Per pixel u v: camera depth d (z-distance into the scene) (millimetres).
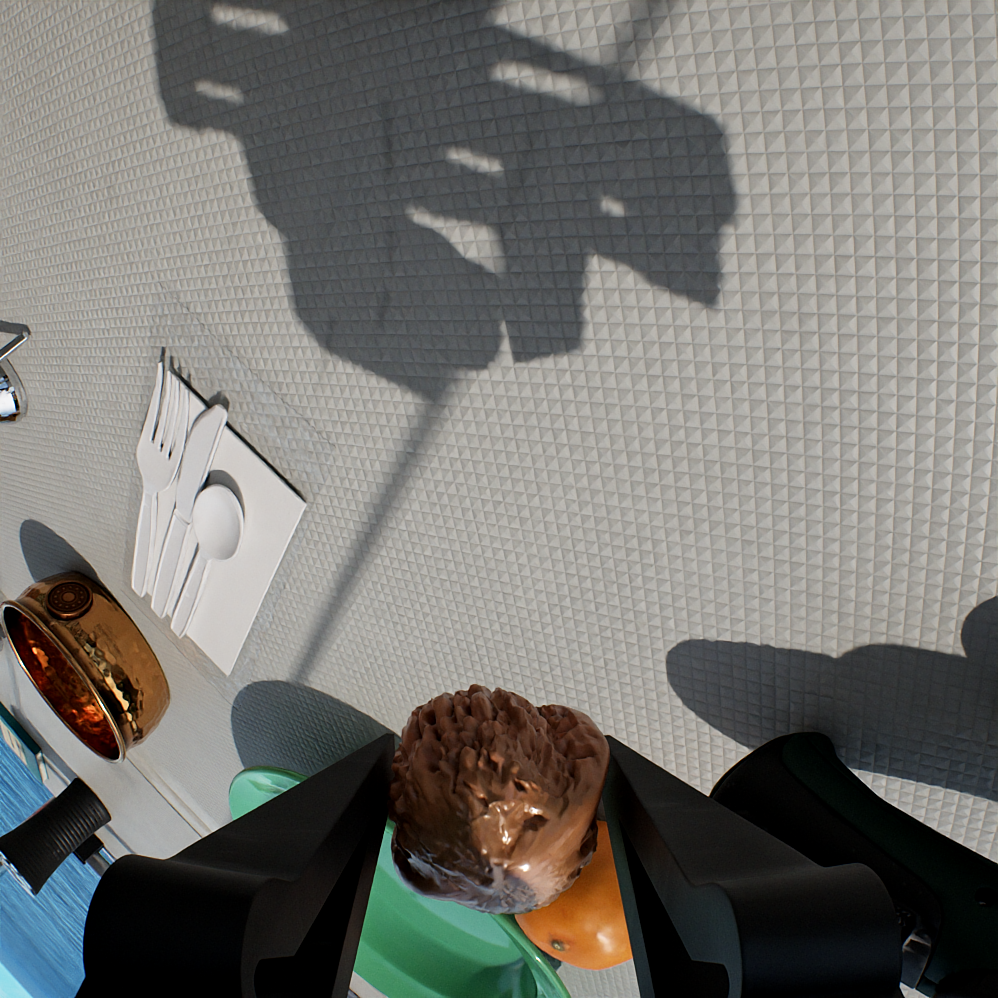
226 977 84
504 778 133
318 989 118
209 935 85
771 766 226
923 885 187
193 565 387
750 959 85
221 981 84
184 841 704
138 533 410
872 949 85
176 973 83
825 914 88
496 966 457
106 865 950
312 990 118
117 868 91
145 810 728
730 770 232
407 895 462
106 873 90
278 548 348
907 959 183
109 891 87
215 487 339
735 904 89
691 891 103
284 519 335
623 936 288
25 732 879
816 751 229
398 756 147
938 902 183
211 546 370
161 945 84
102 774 755
